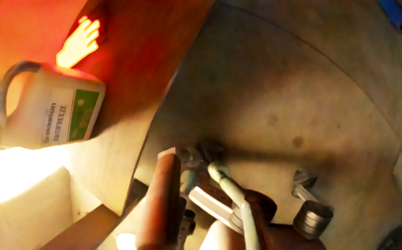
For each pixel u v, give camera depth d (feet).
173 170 0.250
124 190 1.125
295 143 1.717
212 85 1.792
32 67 0.396
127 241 1.952
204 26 1.766
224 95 1.784
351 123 1.597
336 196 1.657
